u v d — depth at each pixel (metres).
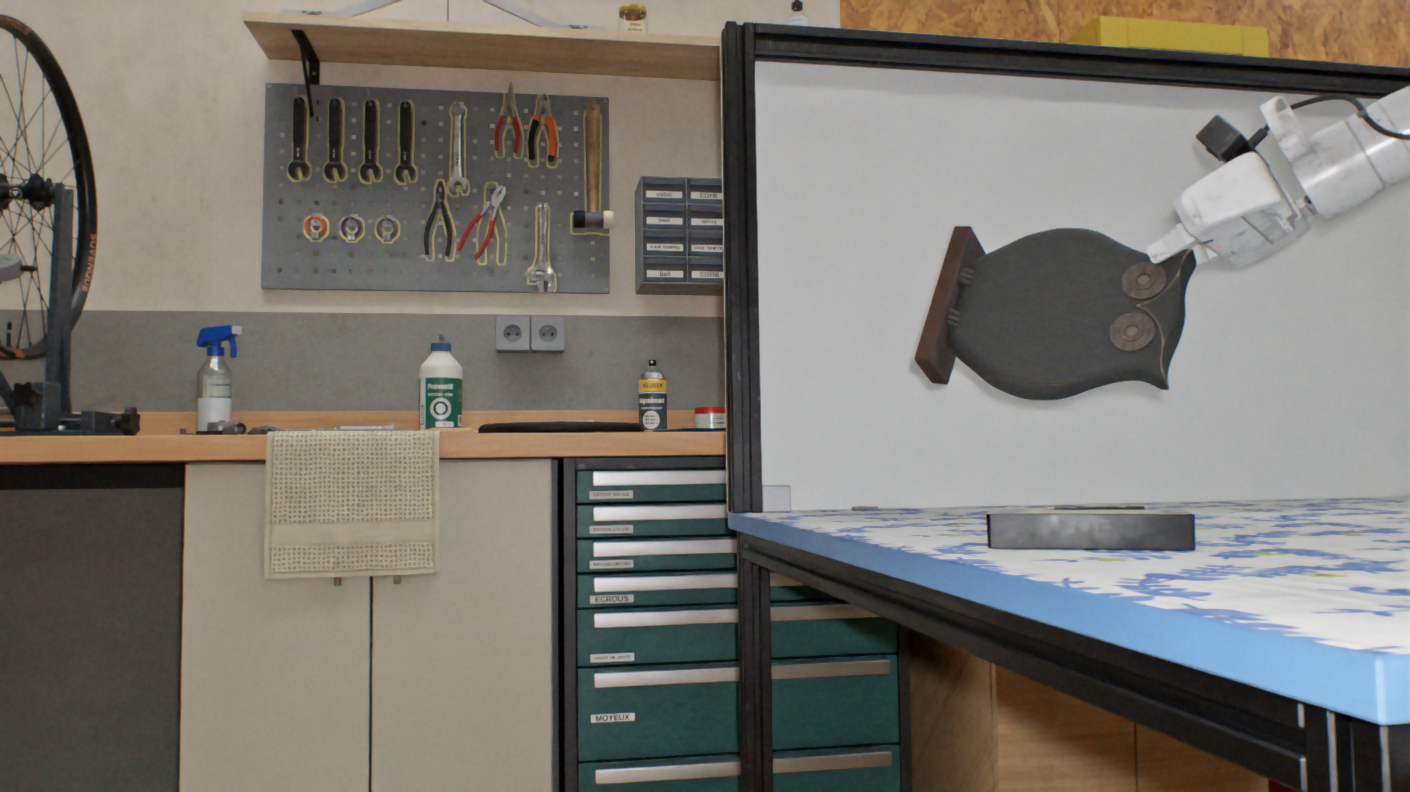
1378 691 0.319
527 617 1.725
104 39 2.195
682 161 2.388
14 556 2.092
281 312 2.215
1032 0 2.566
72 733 2.086
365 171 2.233
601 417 2.293
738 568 1.358
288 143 2.228
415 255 2.255
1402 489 1.565
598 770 1.694
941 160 1.472
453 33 2.130
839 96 1.452
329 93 2.250
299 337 2.217
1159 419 1.502
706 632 1.773
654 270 2.210
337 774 1.657
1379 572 0.548
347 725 1.665
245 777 1.634
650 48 2.222
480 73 2.324
